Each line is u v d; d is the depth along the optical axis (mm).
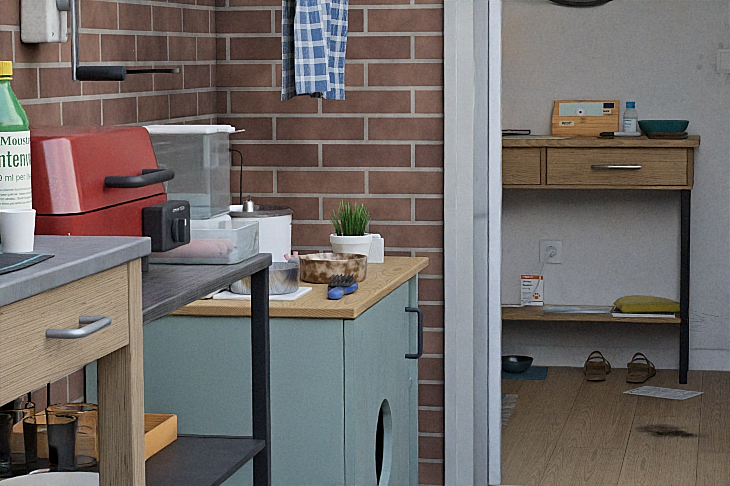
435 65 4235
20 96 3133
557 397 5793
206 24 4250
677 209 6241
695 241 6241
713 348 6274
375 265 4010
